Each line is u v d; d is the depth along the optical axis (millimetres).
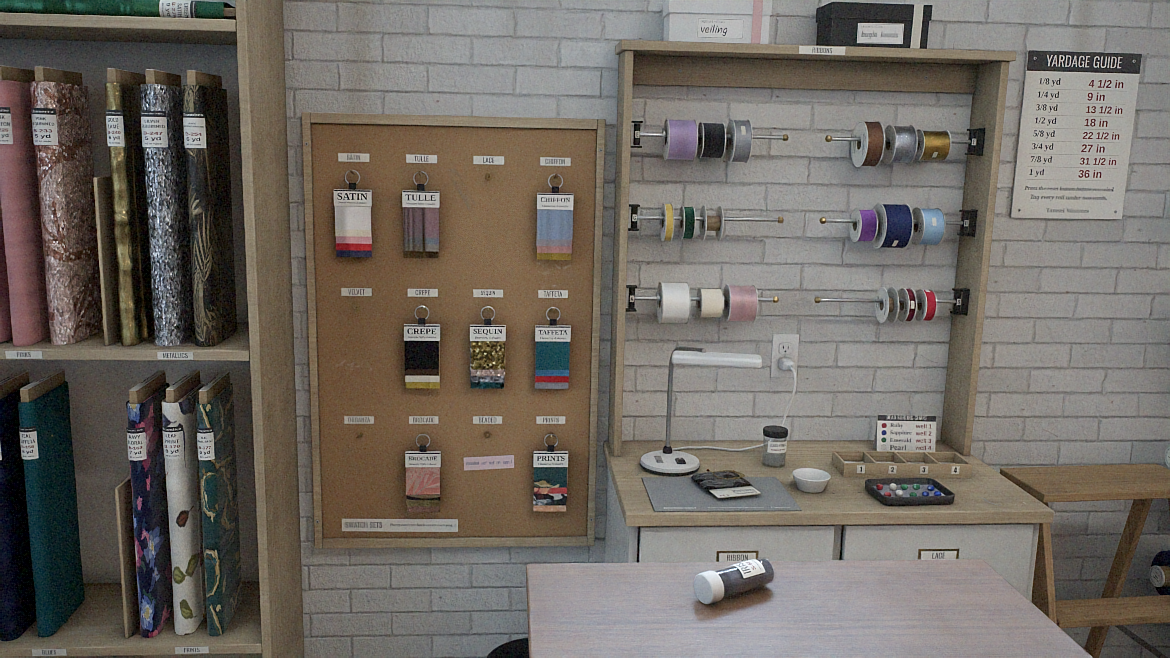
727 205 2461
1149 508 2440
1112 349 2608
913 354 2570
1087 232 2542
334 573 2568
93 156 2317
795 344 2537
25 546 2256
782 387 2561
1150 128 2503
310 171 2343
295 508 2473
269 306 2186
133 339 2118
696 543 2090
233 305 2269
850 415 2589
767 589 882
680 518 2061
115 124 2027
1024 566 2156
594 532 2567
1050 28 2437
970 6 2413
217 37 2111
